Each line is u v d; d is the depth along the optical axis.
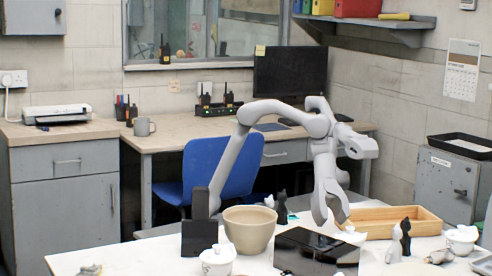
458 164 2.813
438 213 2.945
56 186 3.008
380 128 3.707
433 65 3.302
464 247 1.835
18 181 2.913
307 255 1.644
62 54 3.328
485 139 2.988
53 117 3.115
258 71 3.777
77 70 3.387
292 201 2.489
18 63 3.228
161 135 3.167
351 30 3.857
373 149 2.126
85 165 3.056
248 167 3.101
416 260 1.819
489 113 3.020
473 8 3.022
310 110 2.582
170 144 3.000
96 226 3.157
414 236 1.982
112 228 3.204
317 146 1.915
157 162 3.748
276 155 3.262
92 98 3.463
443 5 3.207
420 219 2.110
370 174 3.823
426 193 3.000
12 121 3.119
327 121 1.903
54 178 3.007
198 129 3.327
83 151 3.035
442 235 2.013
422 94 3.389
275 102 1.934
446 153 2.883
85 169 3.061
